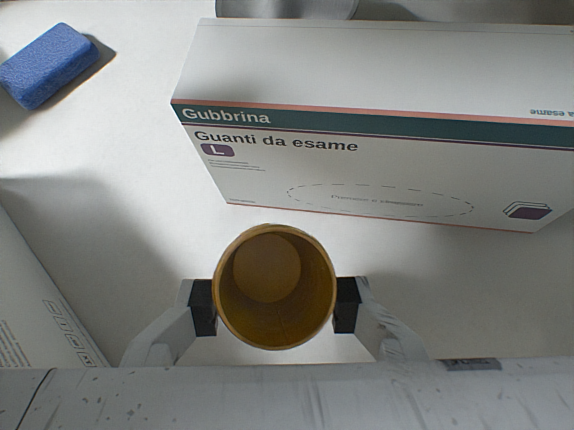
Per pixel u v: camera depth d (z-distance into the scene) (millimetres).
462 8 363
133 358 110
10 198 321
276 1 362
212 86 184
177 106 183
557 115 157
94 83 371
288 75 182
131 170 320
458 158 188
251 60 189
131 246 289
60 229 302
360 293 136
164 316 126
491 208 233
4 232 278
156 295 270
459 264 257
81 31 408
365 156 200
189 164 316
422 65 176
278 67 185
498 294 246
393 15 369
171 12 406
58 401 90
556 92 162
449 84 169
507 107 161
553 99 160
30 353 188
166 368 100
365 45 185
